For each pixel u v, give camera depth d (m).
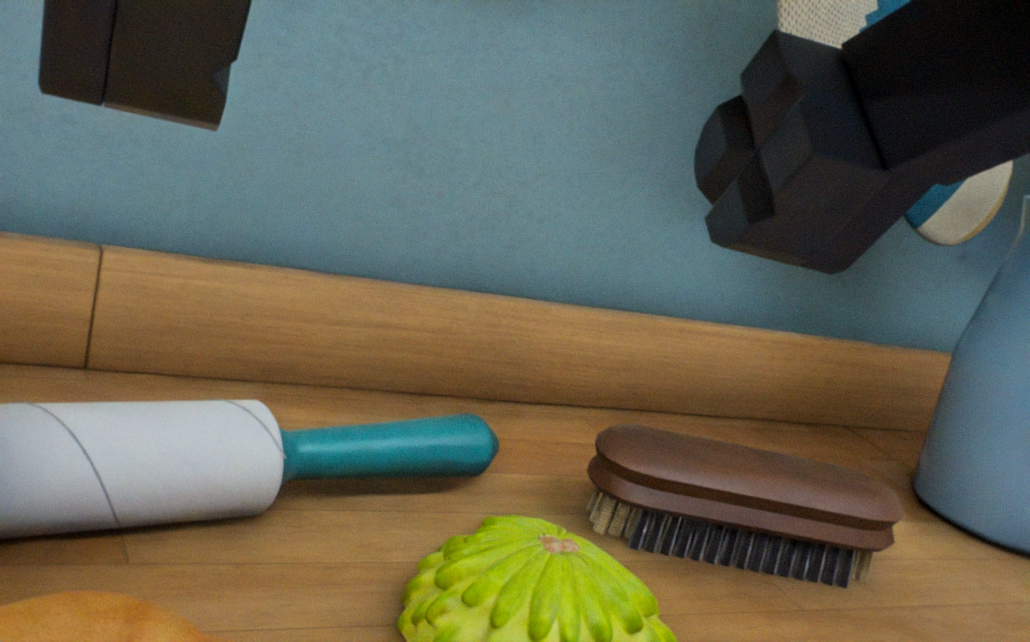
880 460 0.699
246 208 0.546
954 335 0.805
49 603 0.285
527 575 0.348
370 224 0.577
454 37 0.560
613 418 0.645
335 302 0.559
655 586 0.448
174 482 0.377
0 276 0.485
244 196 0.543
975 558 0.572
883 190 0.105
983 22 0.103
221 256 0.549
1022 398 0.575
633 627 0.351
